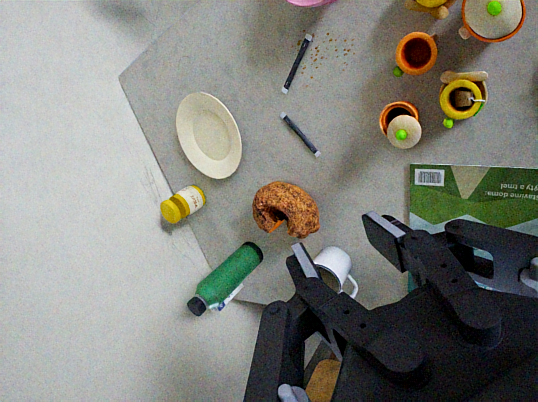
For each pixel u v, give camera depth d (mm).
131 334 800
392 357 80
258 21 520
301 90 539
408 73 396
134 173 853
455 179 457
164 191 923
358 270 663
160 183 915
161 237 902
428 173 478
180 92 712
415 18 389
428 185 487
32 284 630
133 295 818
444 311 95
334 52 475
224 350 1045
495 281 117
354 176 561
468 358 78
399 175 512
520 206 417
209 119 692
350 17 436
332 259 628
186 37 624
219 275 721
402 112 442
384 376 83
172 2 995
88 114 762
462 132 425
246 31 542
